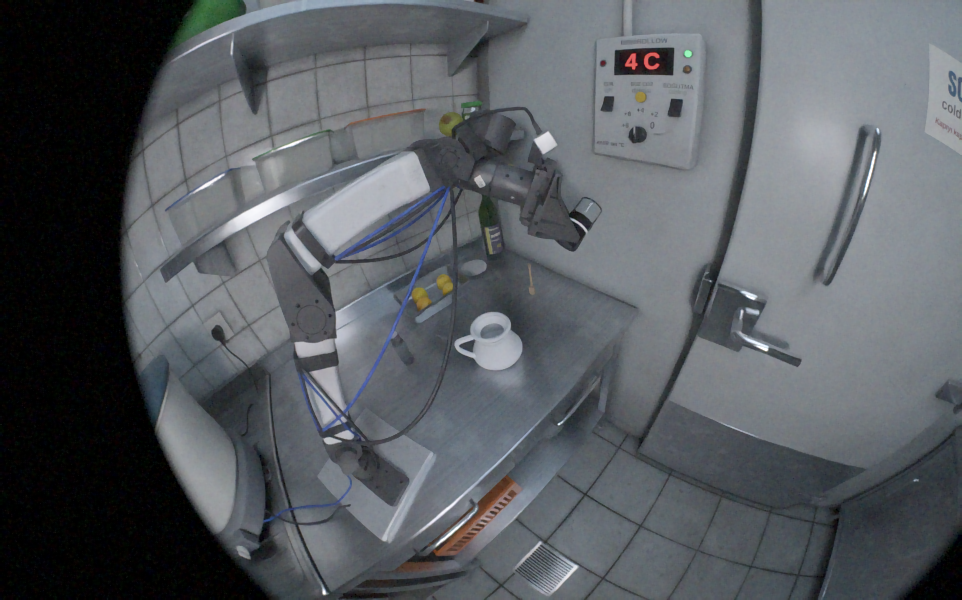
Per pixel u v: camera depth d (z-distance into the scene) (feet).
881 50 0.445
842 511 1.340
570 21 1.589
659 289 2.234
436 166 0.875
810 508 1.850
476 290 2.630
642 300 2.403
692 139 1.363
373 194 0.734
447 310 2.328
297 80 0.940
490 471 1.126
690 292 2.054
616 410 3.624
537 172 1.154
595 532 2.297
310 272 0.567
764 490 2.082
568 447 2.942
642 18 1.312
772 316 1.436
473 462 1.155
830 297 1.137
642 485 2.933
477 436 1.312
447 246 2.962
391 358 1.733
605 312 2.404
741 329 1.456
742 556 1.588
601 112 1.616
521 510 2.112
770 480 1.956
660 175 1.805
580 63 1.738
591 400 3.623
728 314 1.561
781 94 0.929
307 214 0.556
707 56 1.230
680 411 2.366
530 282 2.553
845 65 0.632
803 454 1.563
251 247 0.989
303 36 0.635
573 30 1.619
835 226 1.005
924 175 0.533
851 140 0.786
